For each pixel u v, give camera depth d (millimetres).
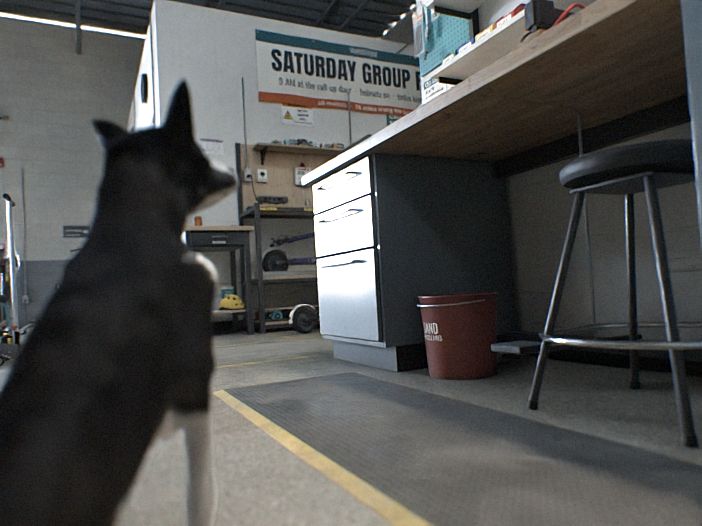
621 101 1619
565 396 1484
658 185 1315
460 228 2227
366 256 2114
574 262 2086
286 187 5210
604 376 1746
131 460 511
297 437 1173
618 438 1081
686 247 1697
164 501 878
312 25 9175
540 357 1354
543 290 2232
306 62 5423
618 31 1152
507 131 1873
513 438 1079
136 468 524
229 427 1343
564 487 815
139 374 536
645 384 1588
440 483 857
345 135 5572
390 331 2045
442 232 2185
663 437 1073
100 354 502
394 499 803
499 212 2327
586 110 1687
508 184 2399
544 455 966
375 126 5741
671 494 770
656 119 1671
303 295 5244
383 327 2044
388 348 2113
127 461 499
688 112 1583
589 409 1326
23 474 411
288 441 1167
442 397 1503
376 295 2053
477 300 1807
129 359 528
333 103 5525
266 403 1553
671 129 1730
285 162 5224
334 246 2386
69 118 8695
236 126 5062
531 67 1319
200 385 624
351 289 2243
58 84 8660
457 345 1819
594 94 1543
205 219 4873
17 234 8267
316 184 2552
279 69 5287
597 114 1736
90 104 8847
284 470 996
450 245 2199
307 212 5052
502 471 896
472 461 954
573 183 1341
